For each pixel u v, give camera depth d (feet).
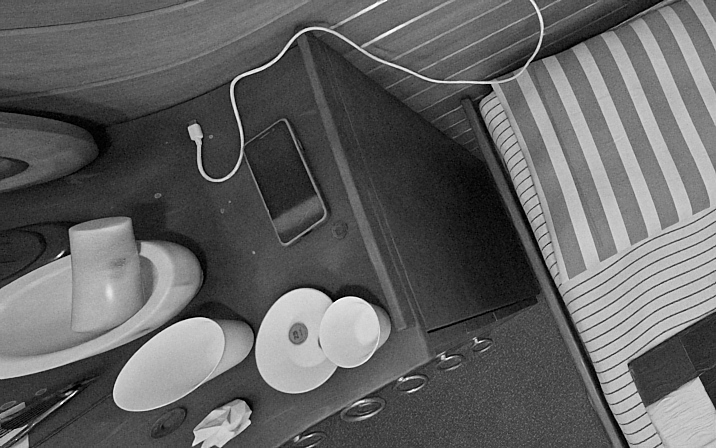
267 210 1.915
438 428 4.268
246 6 1.816
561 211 2.683
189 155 2.011
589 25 3.431
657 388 2.649
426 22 2.498
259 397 1.782
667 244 2.901
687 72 2.773
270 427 1.758
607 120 2.734
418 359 1.808
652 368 2.692
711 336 2.701
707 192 2.685
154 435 1.770
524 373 4.372
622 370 2.770
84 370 1.835
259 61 2.100
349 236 1.920
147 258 1.805
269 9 1.886
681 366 2.669
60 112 1.954
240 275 1.889
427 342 1.843
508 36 3.017
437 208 2.737
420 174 2.726
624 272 2.885
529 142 2.830
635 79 2.767
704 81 2.762
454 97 3.358
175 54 1.862
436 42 2.693
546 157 2.741
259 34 1.968
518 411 4.297
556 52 3.537
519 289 3.769
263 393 1.785
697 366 2.655
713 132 2.708
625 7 3.471
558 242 2.679
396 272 1.870
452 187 3.254
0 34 1.674
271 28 1.976
